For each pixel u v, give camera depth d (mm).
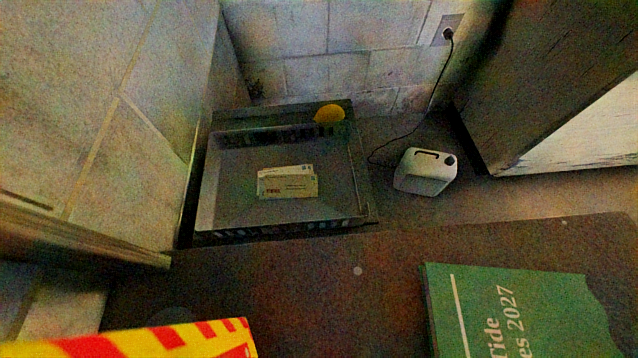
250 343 234
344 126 551
